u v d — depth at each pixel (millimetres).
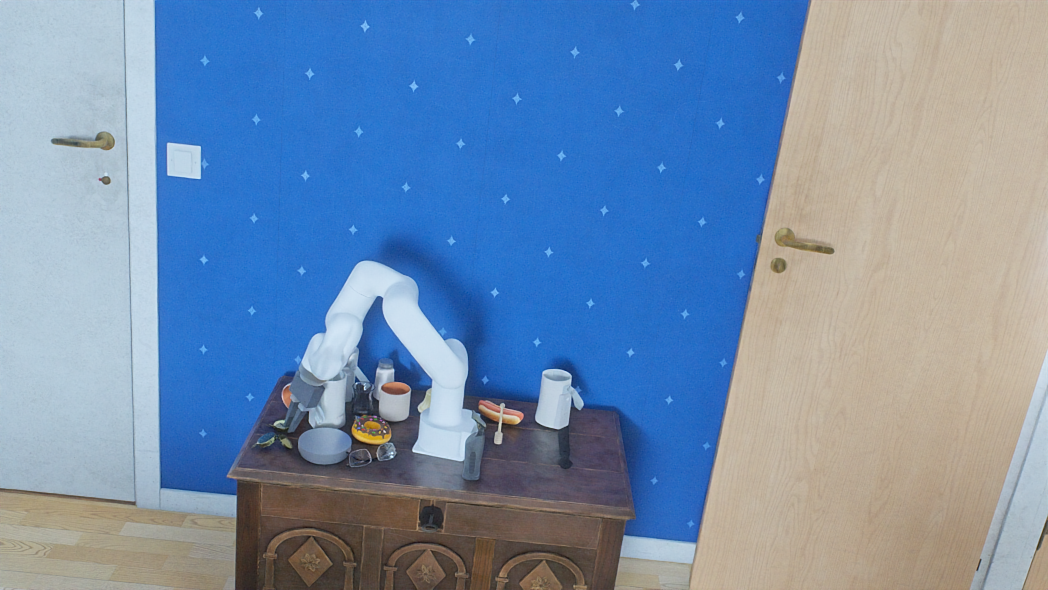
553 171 2673
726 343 2850
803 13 2533
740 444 2781
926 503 2787
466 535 2425
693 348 2855
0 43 2550
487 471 2477
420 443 2539
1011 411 2671
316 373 2390
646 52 2565
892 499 2793
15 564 2715
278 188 2685
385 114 2617
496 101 2607
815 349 2666
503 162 2663
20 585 2641
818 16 2383
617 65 2576
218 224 2719
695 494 3023
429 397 2705
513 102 2608
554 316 2818
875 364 2664
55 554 2773
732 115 2623
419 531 2425
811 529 2849
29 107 2607
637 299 2802
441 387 2476
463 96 2602
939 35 2371
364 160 2659
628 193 2695
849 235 2554
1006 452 2712
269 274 2770
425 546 2431
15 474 2990
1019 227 2505
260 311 2809
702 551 2909
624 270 2772
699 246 2748
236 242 2737
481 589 2480
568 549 2445
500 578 2463
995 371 2638
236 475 2347
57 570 2713
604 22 2538
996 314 2586
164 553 2835
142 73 2564
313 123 2624
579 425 2758
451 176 2676
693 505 3037
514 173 2674
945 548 2828
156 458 2956
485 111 2616
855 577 2888
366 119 2621
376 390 2741
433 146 2647
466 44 2555
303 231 2727
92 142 2583
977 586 2918
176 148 2636
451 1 2518
